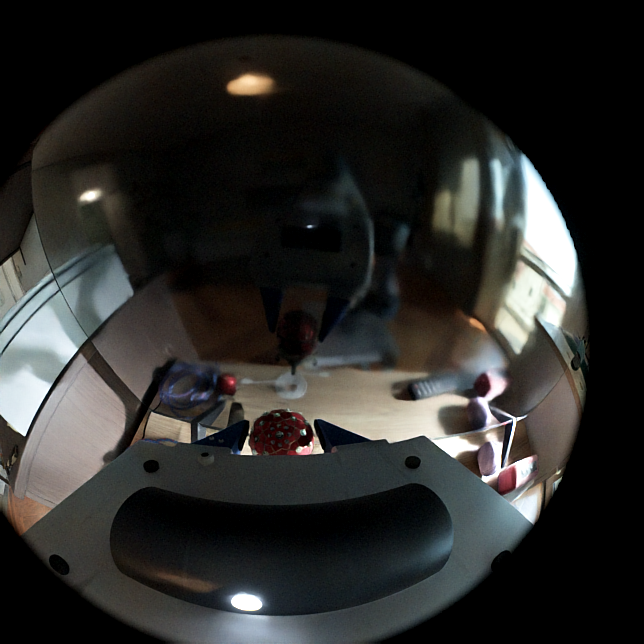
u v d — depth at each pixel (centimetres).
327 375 15.9
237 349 15.6
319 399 18.6
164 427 38.9
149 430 38.3
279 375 17.0
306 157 5.9
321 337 13.2
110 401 34.4
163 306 13.7
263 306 12.3
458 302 8.7
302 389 17.9
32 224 21.4
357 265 9.2
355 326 12.0
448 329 10.2
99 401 31.2
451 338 10.6
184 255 10.5
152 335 16.5
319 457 6.3
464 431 21.0
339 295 10.7
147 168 6.3
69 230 8.8
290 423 11.2
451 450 25.7
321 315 12.0
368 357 13.6
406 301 9.9
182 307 13.5
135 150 5.2
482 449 20.4
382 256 8.5
